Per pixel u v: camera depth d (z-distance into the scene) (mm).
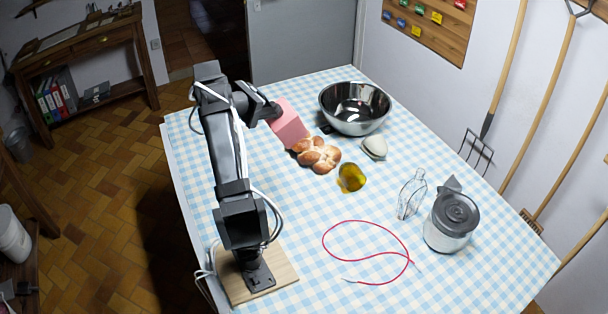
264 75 2166
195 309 1444
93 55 2433
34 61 1768
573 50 941
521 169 1389
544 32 1048
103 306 1366
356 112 1467
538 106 1204
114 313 1350
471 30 1426
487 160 1598
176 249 1705
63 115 2249
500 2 1203
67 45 1880
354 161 1242
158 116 2616
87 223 1768
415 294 842
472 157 1701
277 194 1121
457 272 885
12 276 1161
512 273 857
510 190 1486
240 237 565
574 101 1010
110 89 2561
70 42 1883
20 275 1188
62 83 2105
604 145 904
